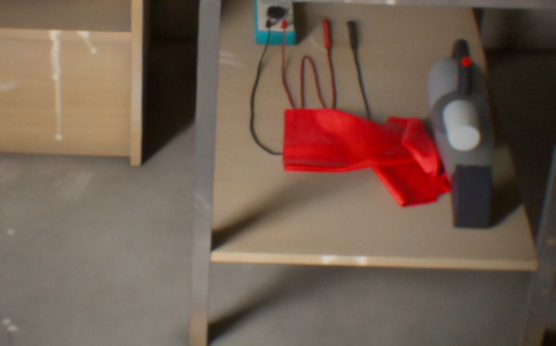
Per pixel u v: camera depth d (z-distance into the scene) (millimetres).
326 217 2536
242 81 2866
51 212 2843
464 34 3029
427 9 3105
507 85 3246
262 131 2734
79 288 2671
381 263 2463
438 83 2719
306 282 2703
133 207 2863
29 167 2956
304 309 2644
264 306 2647
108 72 2891
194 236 2434
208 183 2377
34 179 2925
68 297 2651
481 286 2708
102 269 2715
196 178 2372
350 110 2797
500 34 3345
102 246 2767
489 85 2880
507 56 3341
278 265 2738
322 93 2840
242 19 3050
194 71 3253
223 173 2628
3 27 2808
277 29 2959
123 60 2877
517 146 3063
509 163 2677
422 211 2558
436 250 2474
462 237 2504
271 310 2639
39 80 2902
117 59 2876
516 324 2629
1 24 2816
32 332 2576
